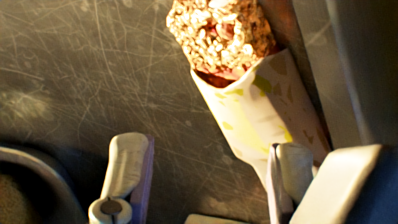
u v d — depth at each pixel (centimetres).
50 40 44.9
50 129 51.0
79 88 46.8
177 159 47.4
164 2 39.1
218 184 47.3
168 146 46.9
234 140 40.8
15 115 51.7
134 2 39.9
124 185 26.2
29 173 55.1
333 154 14.5
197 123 44.3
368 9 27.8
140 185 26.4
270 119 38.4
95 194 54.1
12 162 55.1
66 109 48.8
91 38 43.2
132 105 45.7
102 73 44.9
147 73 43.2
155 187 50.4
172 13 37.1
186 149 46.4
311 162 28.1
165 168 48.5
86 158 51.5
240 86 37.1
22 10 44.1
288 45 37.5
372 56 28.6
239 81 37.0
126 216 25.1
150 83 43.7
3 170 55.5
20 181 55.4
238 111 38.6
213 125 43.8
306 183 27.0
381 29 28.8
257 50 36.5
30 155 50.4
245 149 40.9
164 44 41.1
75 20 42.8
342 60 27.3
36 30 44.8
